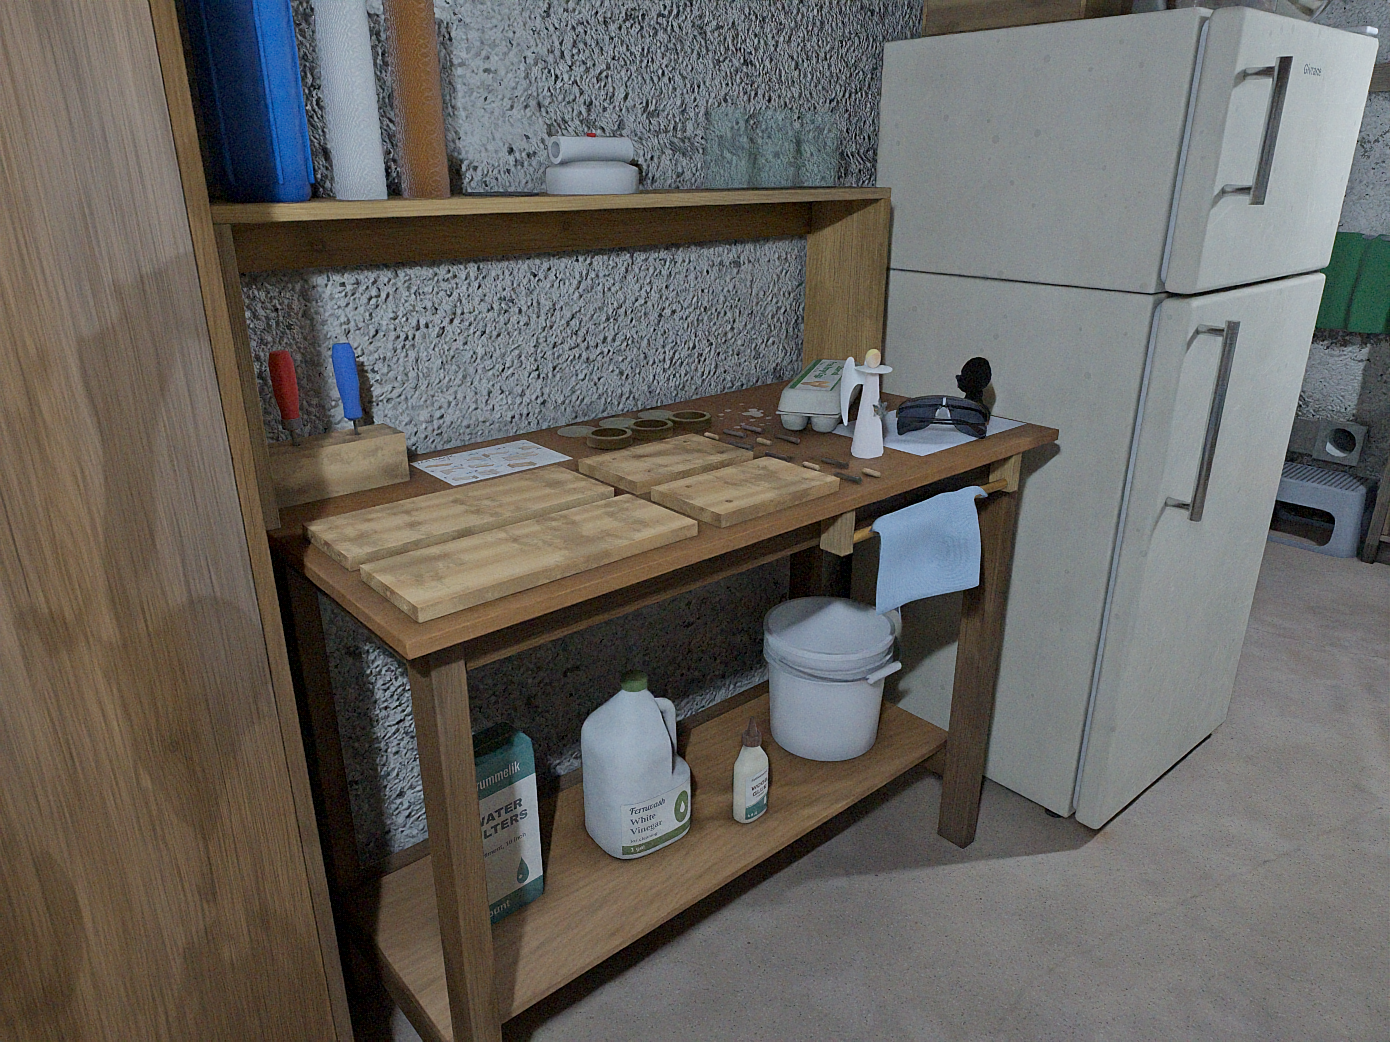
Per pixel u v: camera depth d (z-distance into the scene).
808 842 1.939
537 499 1.238
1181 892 1.805
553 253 1.572
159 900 0.950
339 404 1.406
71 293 0.768
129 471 0.830
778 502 1.249
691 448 1.457
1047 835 1.958
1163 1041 1.500
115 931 0.930
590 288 1.638
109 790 0.891
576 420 1.696
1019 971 1.630
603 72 1.550
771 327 1.951
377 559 1.082
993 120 1.715
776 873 1.855
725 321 1.864
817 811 1.685
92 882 0.903
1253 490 1.967
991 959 1.654
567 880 1.524
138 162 0.774
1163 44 1.477
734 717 1.970
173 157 0.789
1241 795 2.081
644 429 1.566
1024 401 1.800
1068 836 1.955
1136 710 1.865
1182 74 1.467
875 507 1.426
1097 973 1.625
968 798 1.874
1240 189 1.477
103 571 0.837
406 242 1.381
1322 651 2.691
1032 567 1.871
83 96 0.739
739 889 1.814
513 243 1.492
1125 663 1.773
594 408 1.715
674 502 1.251
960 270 1.837
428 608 0.947
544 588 1.023
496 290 1.523
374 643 1.547
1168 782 2.125
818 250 1.911
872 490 1.327
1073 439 1.744
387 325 1.419
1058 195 1.658
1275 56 1.493
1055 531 1.815
